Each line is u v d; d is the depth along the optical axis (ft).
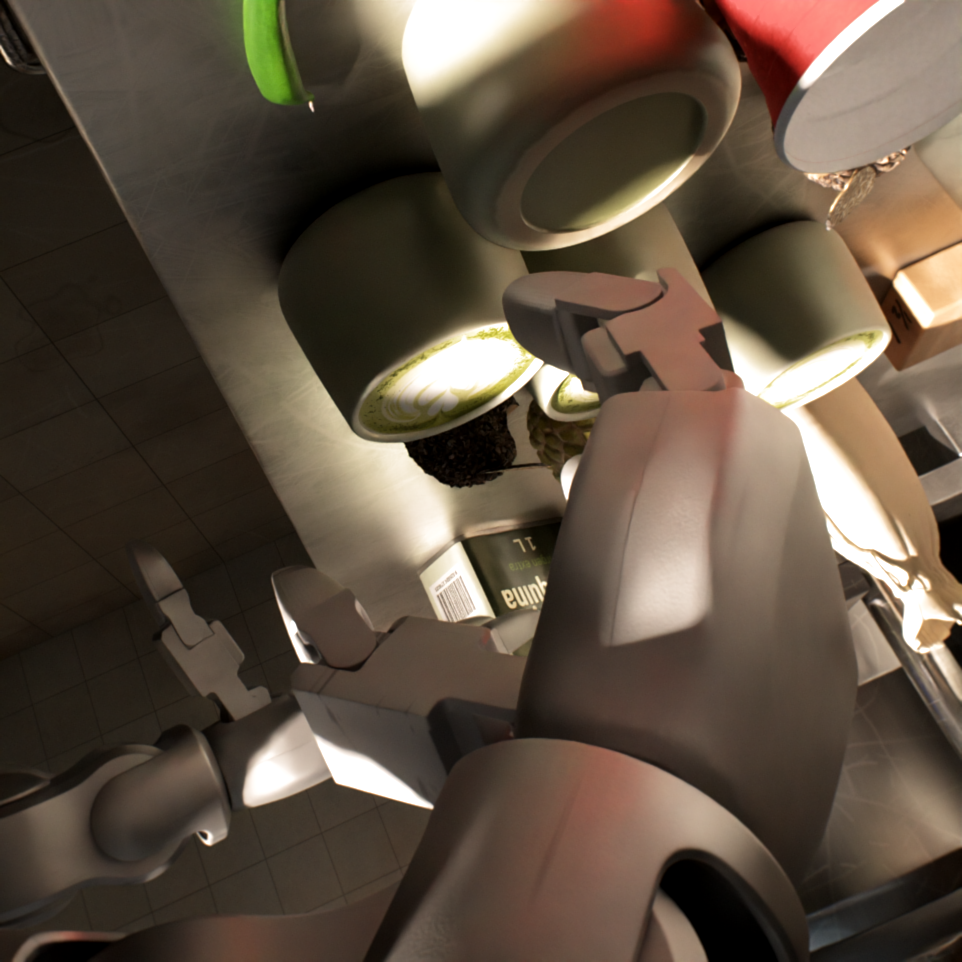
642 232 1.613
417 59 1.228
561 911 0.507
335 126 1.343
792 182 1.938
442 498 2.552
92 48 1.105
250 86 1.233
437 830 0.578
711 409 0.721
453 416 1.577
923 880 3.450
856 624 3.786
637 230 1.612
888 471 2.323
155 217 1.351
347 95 1.307
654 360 0.811
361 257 1.401
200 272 1.478
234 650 1.872
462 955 0.499
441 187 1.441
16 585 9.575
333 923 0.568
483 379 1.514
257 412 1.861
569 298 0.944
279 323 1.659
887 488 2.294
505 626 1.936
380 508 2.449
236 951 0.559
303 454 2.066
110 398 7.713
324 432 2.025
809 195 2.006
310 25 1.193
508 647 1.922
